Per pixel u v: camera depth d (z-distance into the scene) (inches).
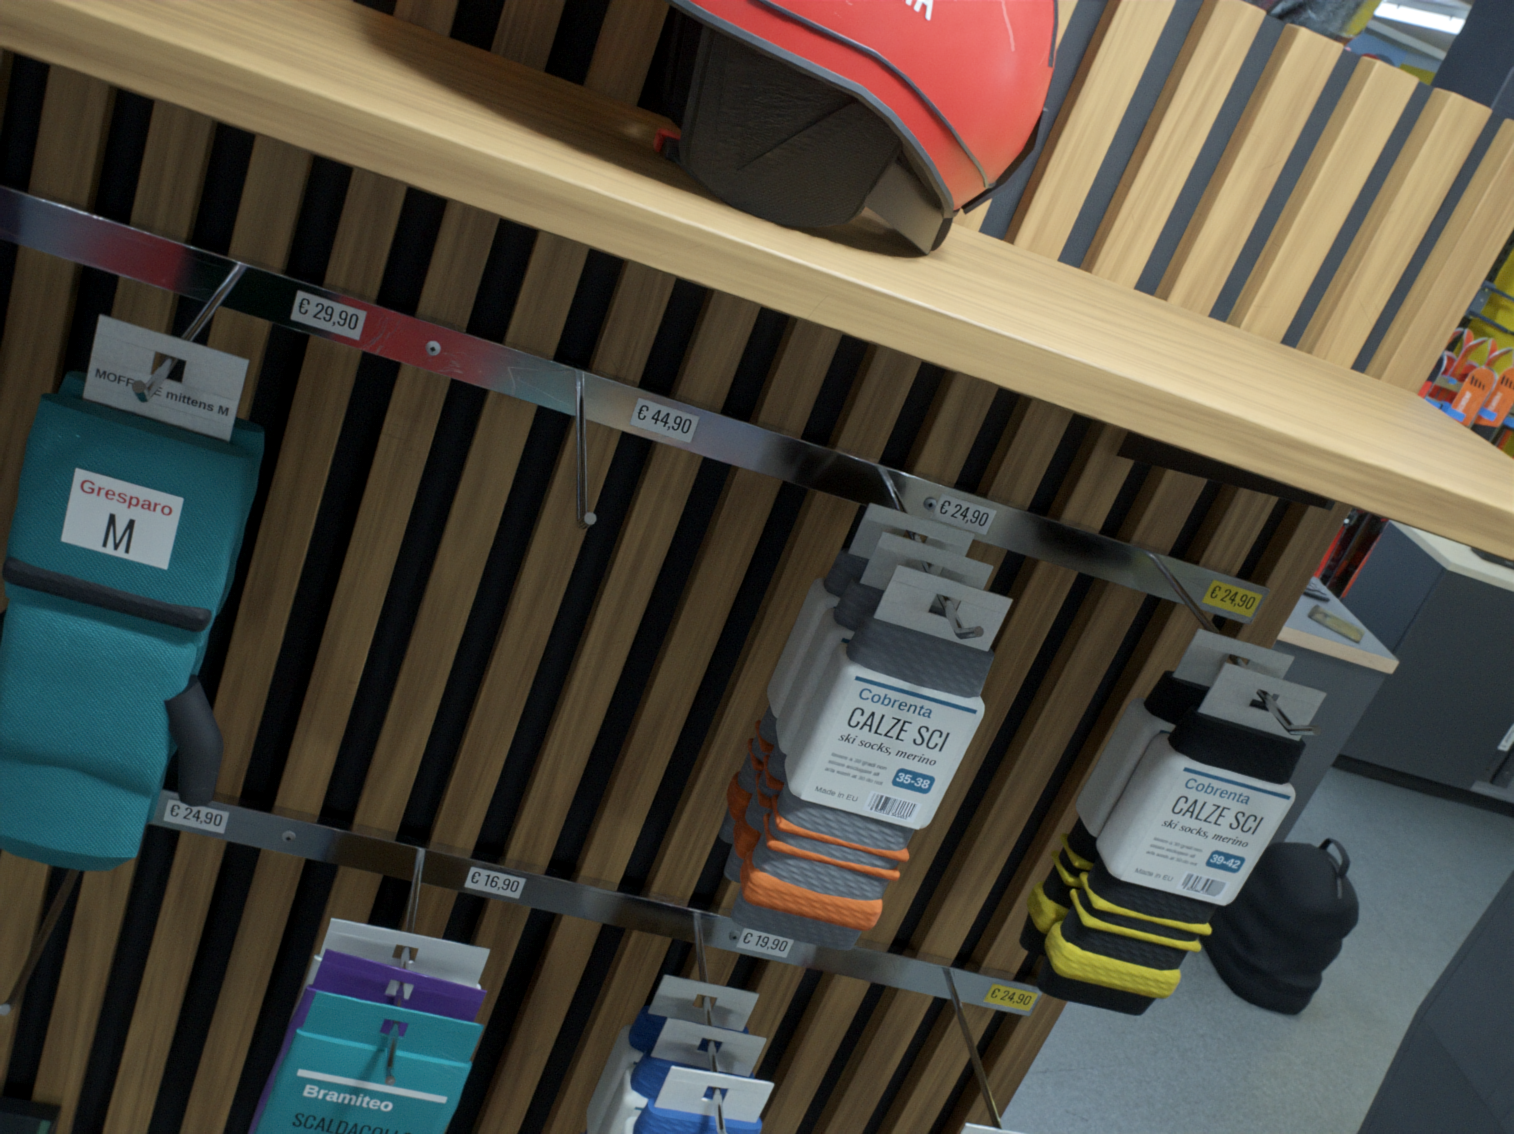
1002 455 38.65
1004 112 26.41
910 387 38.22
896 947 45.13
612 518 38.85
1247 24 34.33
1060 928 36.83
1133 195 35.79
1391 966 166.71
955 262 30.52
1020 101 26.62
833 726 32.35
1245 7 34.15
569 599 39.74
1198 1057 137.34
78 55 22.29
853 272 25.66
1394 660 150.15
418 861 41.05
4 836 31.34
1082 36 34.86
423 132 23.36
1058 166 35.26
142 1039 43.43
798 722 34.27
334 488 37.59
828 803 33.22
